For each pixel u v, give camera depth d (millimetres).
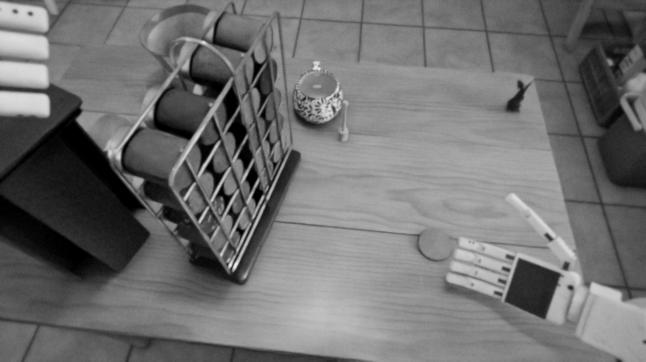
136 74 903
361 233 696
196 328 612
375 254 675
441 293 640
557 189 742
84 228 541
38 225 567
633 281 1409
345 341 602
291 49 2053
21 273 659
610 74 1721
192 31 838
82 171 498
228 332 609
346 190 742
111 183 667
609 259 1452
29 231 557
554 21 2169
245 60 443
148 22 778
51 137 437
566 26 2146
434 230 691
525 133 812
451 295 639
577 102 1857
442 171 764
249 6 2242
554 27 2142
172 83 826
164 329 612
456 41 2084
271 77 555
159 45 806
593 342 482
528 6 2239
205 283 649
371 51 2044
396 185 747
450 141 803
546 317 550
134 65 919
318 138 806
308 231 698
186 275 656
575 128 1775
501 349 596
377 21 2171
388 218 711
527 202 728
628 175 1548
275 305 631
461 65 1989
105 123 776
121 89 879
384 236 693
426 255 667
